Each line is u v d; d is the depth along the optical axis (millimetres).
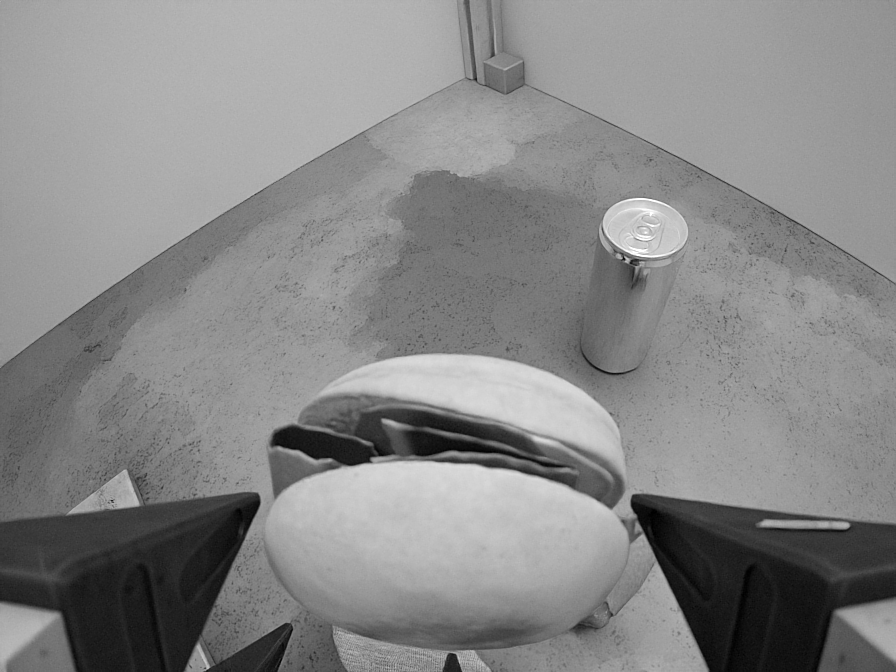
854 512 287
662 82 460
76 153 399
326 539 75
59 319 480
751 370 356
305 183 555
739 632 62
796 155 394
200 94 445
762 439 326
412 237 480
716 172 476
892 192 340
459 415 80
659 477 322
